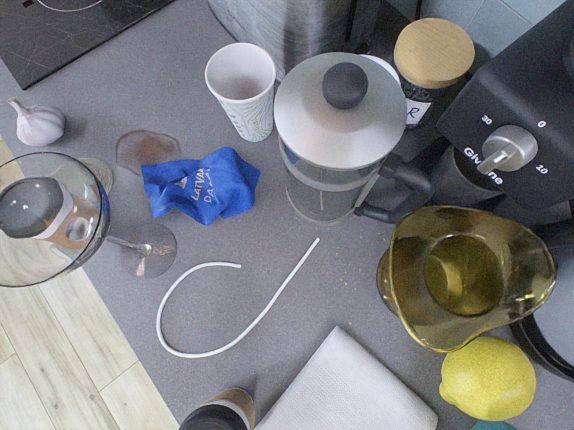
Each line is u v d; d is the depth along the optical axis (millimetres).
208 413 251
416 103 366
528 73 214
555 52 219
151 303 374
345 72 191
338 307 370
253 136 412
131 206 407
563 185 219
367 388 338
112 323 1234
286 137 217
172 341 362
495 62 218
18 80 455
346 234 394
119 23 481
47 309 1251
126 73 463
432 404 342
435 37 340
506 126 223
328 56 232
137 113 444
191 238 395
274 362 355
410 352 356
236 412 263
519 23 362
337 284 377
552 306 310
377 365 343
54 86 458
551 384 346
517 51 219
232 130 435
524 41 222
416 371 351
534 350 336
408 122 405
